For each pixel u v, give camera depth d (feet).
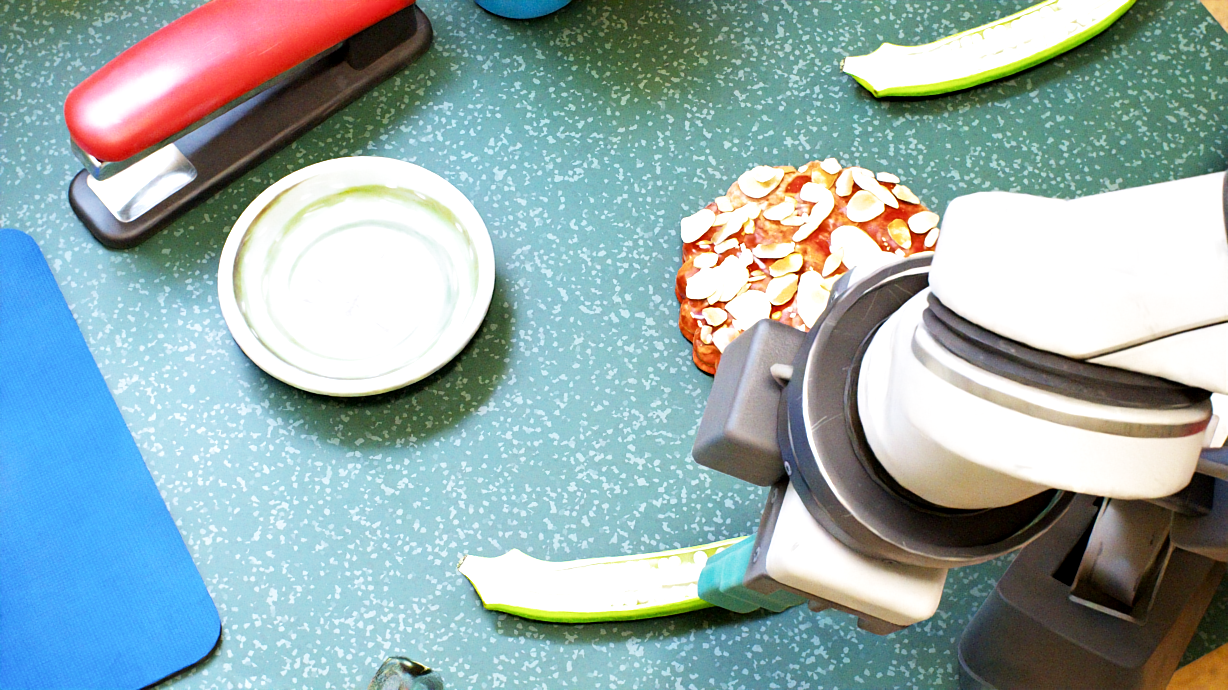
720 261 3.271
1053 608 2.872
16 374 3.272
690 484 3.187
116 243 3.354
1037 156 3.396
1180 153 3.392
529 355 3.278
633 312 3.303
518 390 3.255
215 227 3.380
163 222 3.367
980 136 3.413
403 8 3.413
